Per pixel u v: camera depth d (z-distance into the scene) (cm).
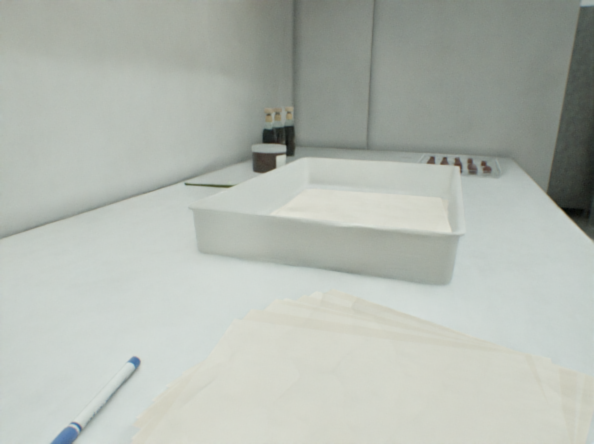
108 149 98.7
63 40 84.6
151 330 47.6
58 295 55.4
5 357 42.4
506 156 190.8
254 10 161.3
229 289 57.8
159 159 116.7
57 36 83.3
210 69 136.4
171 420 34.0
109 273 62.3
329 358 42.2
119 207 97.7
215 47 137.9
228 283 59.6
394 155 189.0
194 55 127.3
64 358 42.4
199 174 136.5
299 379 38.9
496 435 33.0
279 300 54.3
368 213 70.1
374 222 65.2
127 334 46.7
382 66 196.5
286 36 193.9
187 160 129.4
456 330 48.5
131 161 106.4
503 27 178.3
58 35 83.5
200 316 50.7
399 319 50.5
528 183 131.8
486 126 190.0
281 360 41.7
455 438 32.7
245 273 63.0
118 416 34.9
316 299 55.0
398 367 41.1
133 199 105.2
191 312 51.6
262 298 55.4
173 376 39.9
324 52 200.6
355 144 207.6
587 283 61.3
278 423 33.9
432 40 187.5
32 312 51.1
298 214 68.6
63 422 34.2
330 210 71.6
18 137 77.8
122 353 43.3
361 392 37.5
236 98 154.8
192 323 49.1
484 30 180.6
